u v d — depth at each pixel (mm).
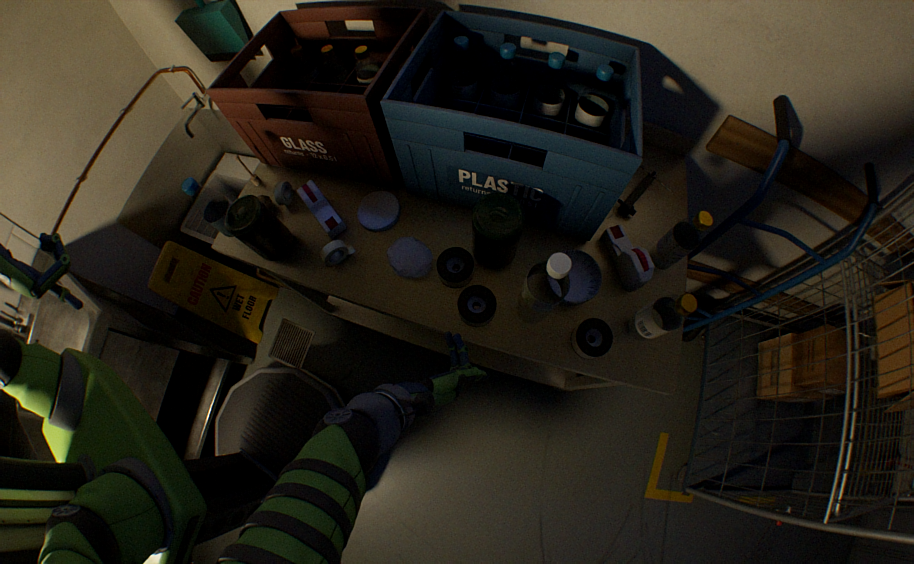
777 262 951
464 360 539
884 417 949
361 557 1137
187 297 1162
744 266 1065
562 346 600
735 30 430
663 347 580
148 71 1020
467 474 1265
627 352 584
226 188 1672
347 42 727
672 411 1281
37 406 325
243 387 1196
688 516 1080
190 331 1363
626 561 1041
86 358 473
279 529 175
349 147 640
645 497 1150
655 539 1063
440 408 1378
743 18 400
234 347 1527
